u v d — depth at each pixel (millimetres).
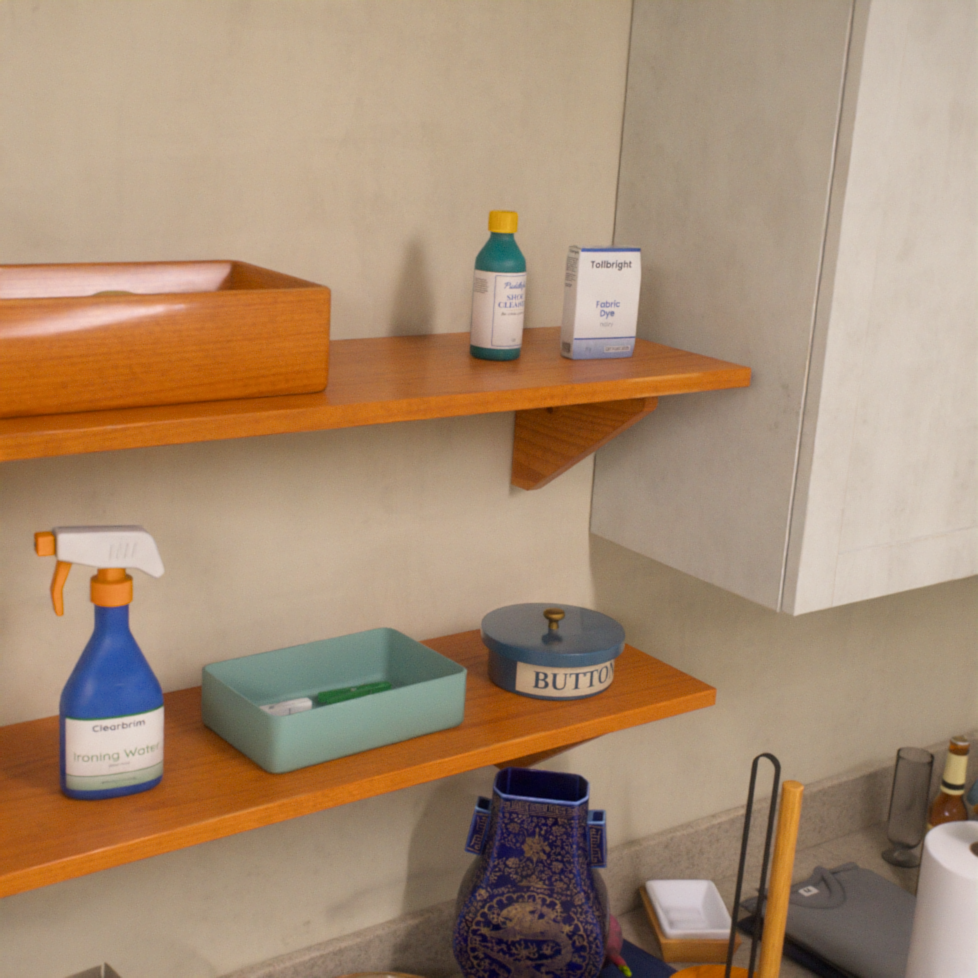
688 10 1520
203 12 1316
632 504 1670
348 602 1563
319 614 1545
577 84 1570
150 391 1141
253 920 1594
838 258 1405
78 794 1237
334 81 1405
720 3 1485
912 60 1407
